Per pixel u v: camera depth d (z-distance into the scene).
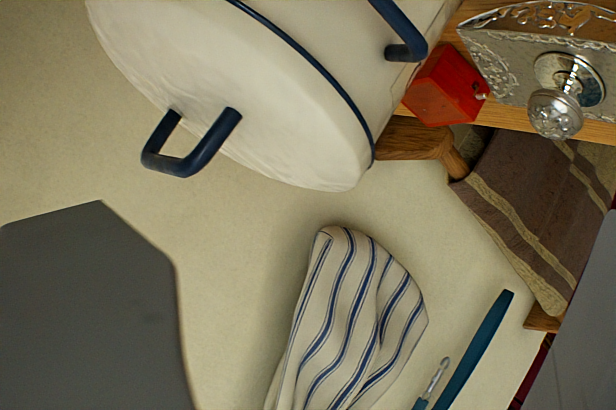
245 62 0.274
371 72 0.311
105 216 0.070
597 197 0.951
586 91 0.349
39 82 0.476
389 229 0.772
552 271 0.874
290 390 0.622
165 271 0.056
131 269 0.056
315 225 0.695
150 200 0.564
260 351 0.679
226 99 0.312
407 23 0.270
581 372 0.089
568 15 0.332
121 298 0.051
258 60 0.271
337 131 0.299
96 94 0.511
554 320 1.003
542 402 0.105
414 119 0.707
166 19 0.275
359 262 0.663
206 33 0.270
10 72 0.457
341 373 0.657
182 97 0.346
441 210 0.830
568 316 0.103
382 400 0.832
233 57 0.274
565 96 0.330
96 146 0.521
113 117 0.526
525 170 0.767
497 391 1.039
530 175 0.785
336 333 0.636
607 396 0.077
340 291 0.649
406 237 0.795
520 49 0.360
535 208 0.816
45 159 0.492
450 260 0.865
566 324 0.103
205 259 0.613
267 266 0.664
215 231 0.615
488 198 0.737
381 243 0.768
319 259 0.629
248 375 0.675
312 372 0.651
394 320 0.723
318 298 0.622
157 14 0.276
